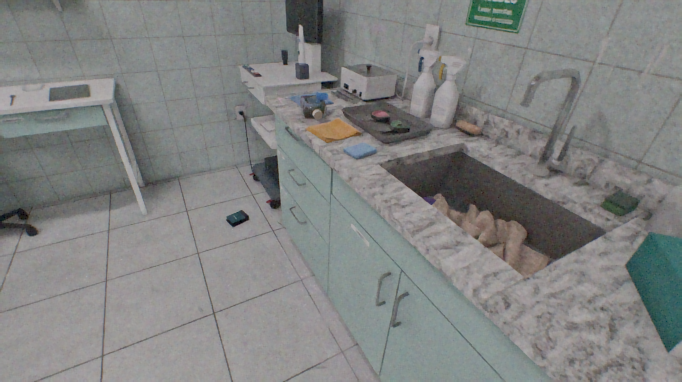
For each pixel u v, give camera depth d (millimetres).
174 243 1928
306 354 1395
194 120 2395
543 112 1001
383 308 1016
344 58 1934
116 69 2018
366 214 967
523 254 947
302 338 1456
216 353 1383
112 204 2220
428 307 801
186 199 2302
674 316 500
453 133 1187
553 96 964
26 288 1621
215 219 2130
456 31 1206
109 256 1821
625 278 623
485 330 647
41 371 1294
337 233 1198
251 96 2510
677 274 514
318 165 1202
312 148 1104
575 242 871
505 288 592
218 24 2162
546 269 634
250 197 2354
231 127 2556
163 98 2224
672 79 735
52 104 1601
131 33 1965
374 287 1036
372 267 1015
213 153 2591
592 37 847
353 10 1740
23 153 2003
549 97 975
